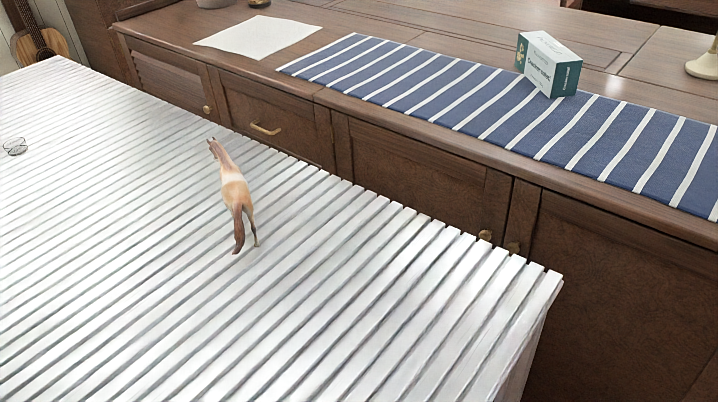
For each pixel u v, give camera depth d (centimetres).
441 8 161.9
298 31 151.6
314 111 122.0
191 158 118.5
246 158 117.0
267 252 92.5
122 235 97.8
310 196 104.2
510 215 98.1
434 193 110.3
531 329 76.7
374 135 112.3
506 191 95.6
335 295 82.9
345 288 83.9
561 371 113.4
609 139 95.7
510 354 72.1
